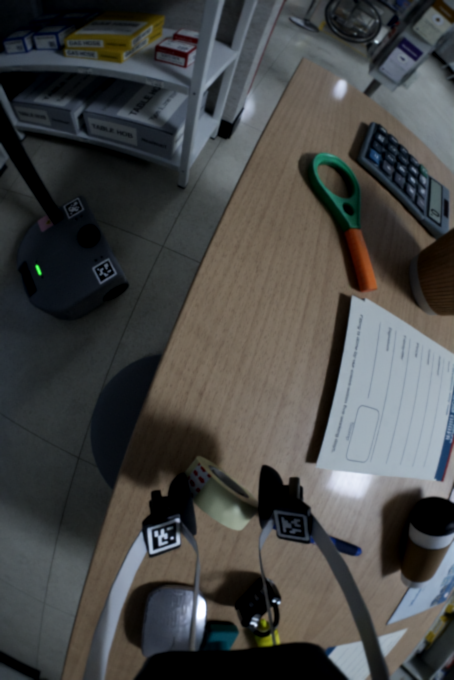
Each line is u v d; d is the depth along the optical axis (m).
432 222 0.254
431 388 0.240
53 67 0.472
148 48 0.521
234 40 0.541
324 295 0.228
